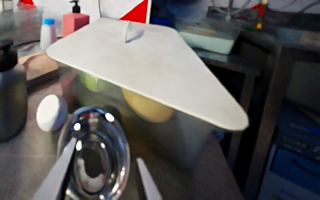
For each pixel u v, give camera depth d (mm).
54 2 700
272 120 488
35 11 800
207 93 126
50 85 245
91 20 581
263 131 503
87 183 108
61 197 61
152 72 156
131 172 131
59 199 60
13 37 477
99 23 388
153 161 140
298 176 467
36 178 124
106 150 130
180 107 109
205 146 156
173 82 140
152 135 166
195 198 116
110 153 126
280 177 492
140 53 204
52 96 173
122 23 400
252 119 593
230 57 588
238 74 800
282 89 468
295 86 494
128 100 193
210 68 1080
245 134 620
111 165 119
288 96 510
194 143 159
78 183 109
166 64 175
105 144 134
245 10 920
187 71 161
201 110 107
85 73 231
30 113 188
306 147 450
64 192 62
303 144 452
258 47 637
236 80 741
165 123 182
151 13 942
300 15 798
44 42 379
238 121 99
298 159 463
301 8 813
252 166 529
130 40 259
